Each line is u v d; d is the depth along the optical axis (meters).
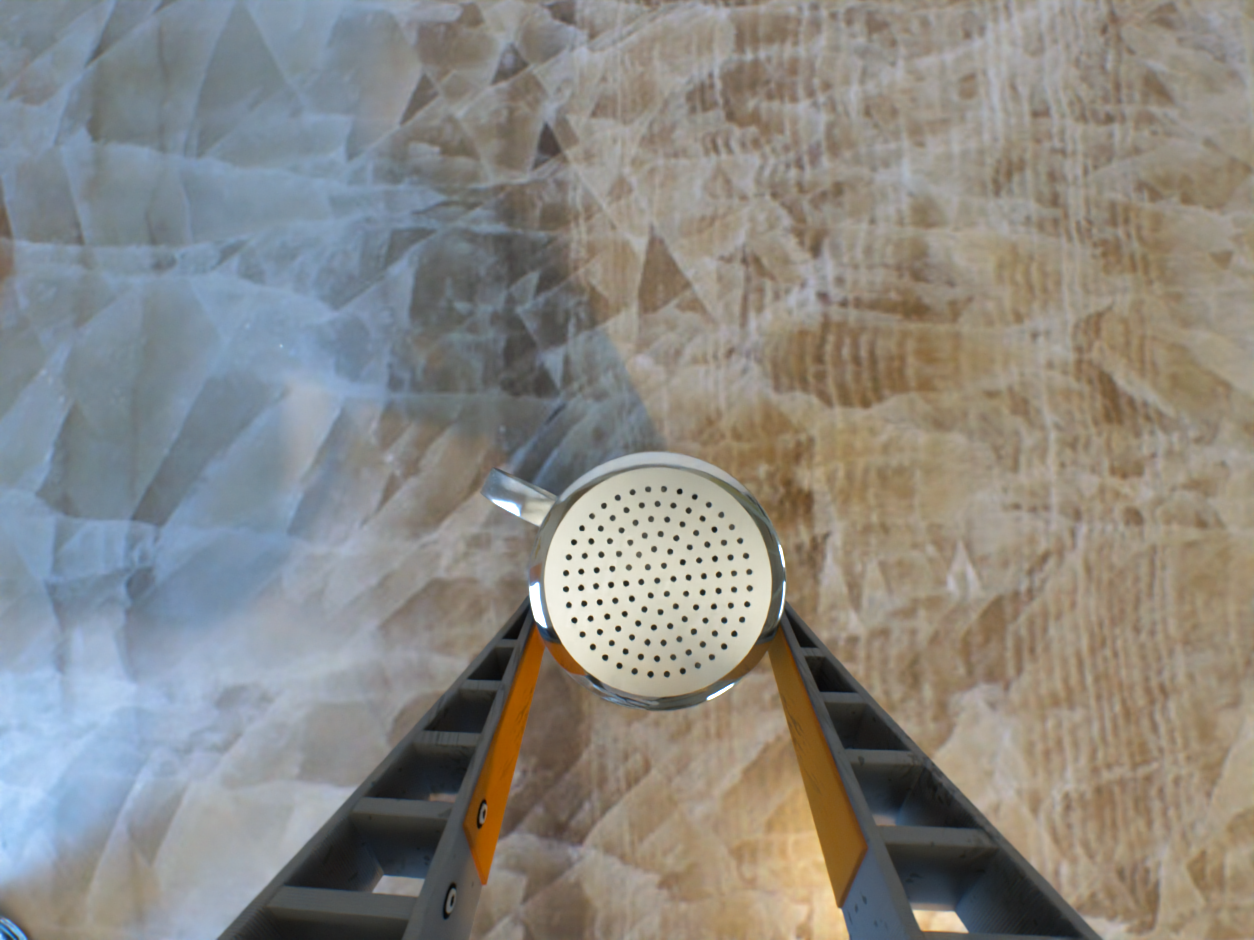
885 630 0.203
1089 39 0.218
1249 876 0.193
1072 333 0.209
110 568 0.213
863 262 0.214
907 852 0.073
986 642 0.202
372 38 0.227
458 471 0.212
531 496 0.148
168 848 0.205
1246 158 0.212
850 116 0.218
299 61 0.227
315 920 0.067
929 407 0.209
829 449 0.209
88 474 0.216
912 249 0.214
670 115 0.221
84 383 0.219
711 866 0.198
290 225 0.222
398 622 0.208
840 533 0.206
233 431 0.216
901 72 0.219
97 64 0.230
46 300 0.223
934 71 0.219
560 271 0.217
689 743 0.202
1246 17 0.217
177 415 0.217
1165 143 0.214
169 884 0.203
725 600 0.112
